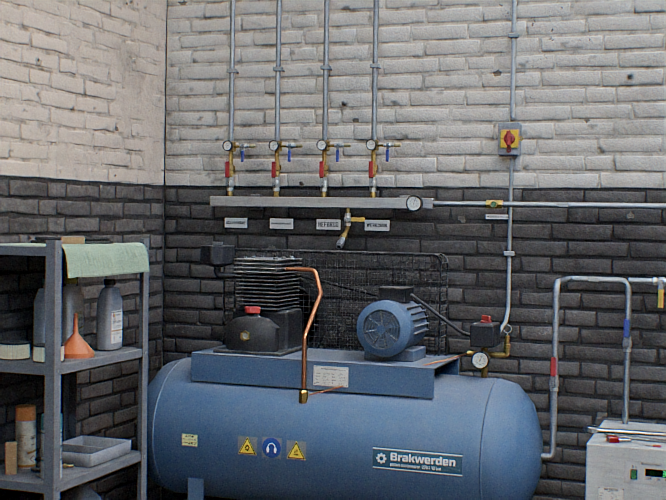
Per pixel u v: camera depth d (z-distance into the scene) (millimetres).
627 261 3997
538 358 4117
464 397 3652
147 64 4490
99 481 4237
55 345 3354
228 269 4550
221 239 4556
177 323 4640
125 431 4399
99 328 3763
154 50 4541
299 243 4437
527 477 3615
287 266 4086
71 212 4012
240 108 4516
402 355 3815
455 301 4222
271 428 3793
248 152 4507
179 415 3921
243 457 3827
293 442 3758
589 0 4028
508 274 4118
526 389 4131
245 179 4515
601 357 4035
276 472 3798
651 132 3958
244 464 3833
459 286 4216
